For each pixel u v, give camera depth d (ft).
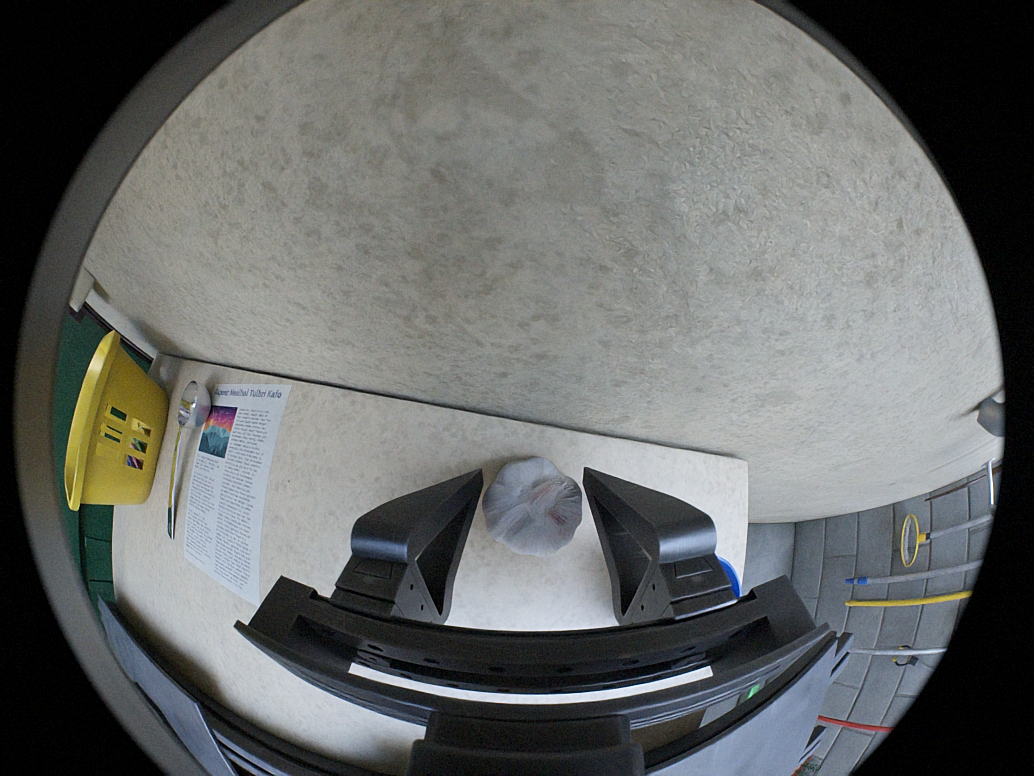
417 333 0.378
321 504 0.504
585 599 0.454
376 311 0.339
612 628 0.166
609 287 0.244
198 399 0.490
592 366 0.379
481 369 0.447
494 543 0.493
